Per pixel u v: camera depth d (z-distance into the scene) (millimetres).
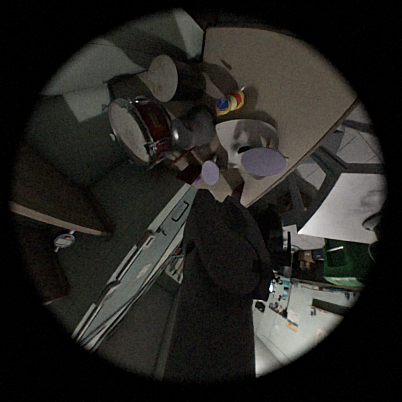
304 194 725
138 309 904
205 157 298
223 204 140
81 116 169
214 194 436
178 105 192
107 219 263
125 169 439
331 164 104
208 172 274
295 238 1299
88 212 211
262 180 244
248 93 112
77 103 131
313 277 1002
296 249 1458
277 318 1017
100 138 287
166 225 463
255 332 1090
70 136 170
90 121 209
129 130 214
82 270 154
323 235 186
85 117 184
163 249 673
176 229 763
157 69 65
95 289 139
